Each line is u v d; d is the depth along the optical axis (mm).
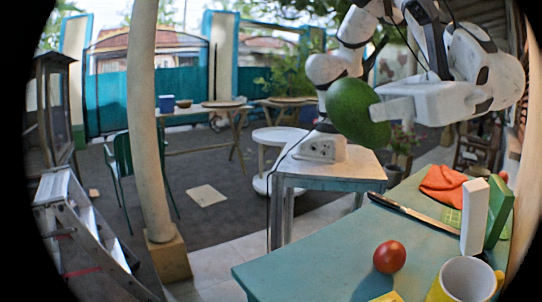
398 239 423
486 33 264
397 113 239
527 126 606
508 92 231
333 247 414
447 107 191
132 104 923
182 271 1176
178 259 1150
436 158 3573
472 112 195
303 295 300
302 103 3187
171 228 1167
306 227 1875
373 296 287
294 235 1767
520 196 467
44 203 483
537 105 426
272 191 827
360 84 271
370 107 248
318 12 3724
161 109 2186
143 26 853
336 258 383
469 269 202
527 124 612
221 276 1282
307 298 294
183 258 1170
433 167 783
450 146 4299
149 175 1019
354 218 510
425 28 274
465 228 298
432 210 517
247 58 14241
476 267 194
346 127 277
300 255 393
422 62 7222
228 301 1089
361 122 266
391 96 316
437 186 619
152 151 1020
